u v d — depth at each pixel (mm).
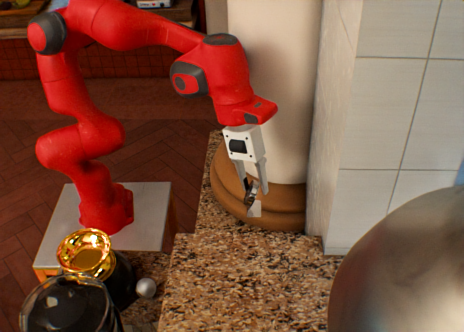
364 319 358
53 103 1181
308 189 1163
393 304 341
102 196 1355
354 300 380
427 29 559
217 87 899
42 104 3549
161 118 3325
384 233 403
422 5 539
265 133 1147
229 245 890
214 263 858
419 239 364
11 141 3180
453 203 379
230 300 793
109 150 1272
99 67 3764
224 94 904
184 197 2680
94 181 1309
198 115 3337
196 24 3762
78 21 1015
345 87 664
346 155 702
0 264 2327
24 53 3708
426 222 376
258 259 861
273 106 918
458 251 332
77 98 1188
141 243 1413
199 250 883
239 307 782
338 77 724
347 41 646
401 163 706
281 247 881
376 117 652
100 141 1242
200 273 841
